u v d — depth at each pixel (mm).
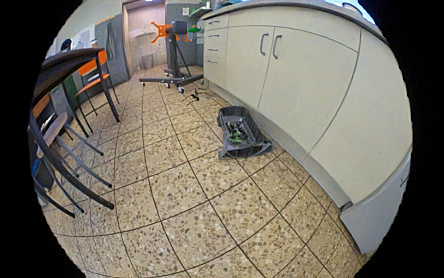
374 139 172
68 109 748
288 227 383
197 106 1082
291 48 396
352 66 184
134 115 953
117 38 1178
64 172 126
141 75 2229
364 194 206
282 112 611
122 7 706
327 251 216
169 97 1222
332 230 300
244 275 236
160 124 864
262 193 522
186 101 1152
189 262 275
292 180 570
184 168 606
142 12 1635
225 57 853
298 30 308
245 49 645
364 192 209
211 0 1180
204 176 581
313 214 406
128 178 512
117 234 276
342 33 139
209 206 471
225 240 361
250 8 421
